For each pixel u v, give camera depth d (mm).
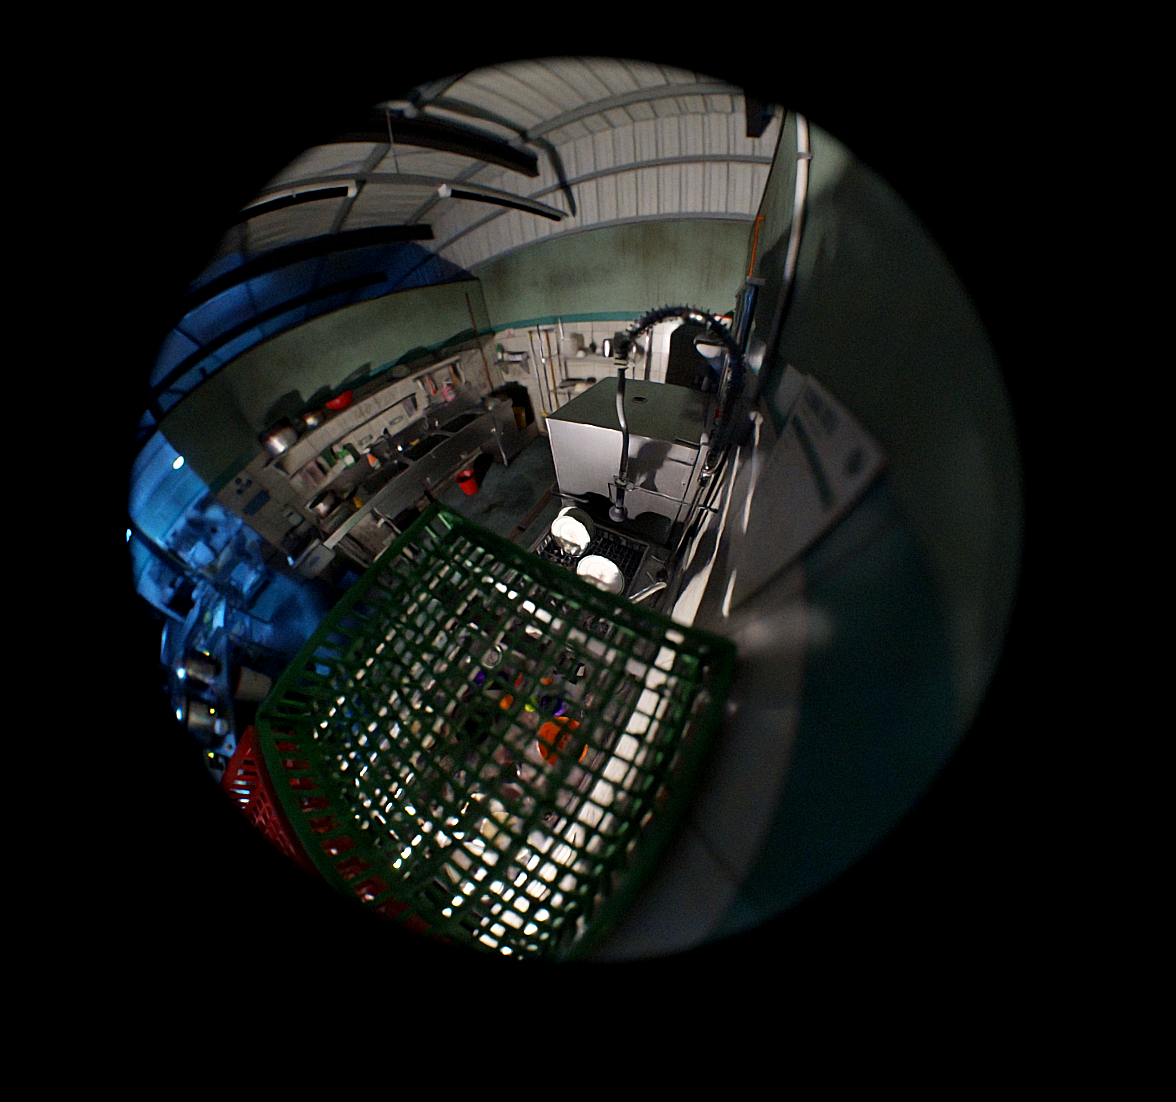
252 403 817
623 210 1141
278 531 1248
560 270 1745
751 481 367
